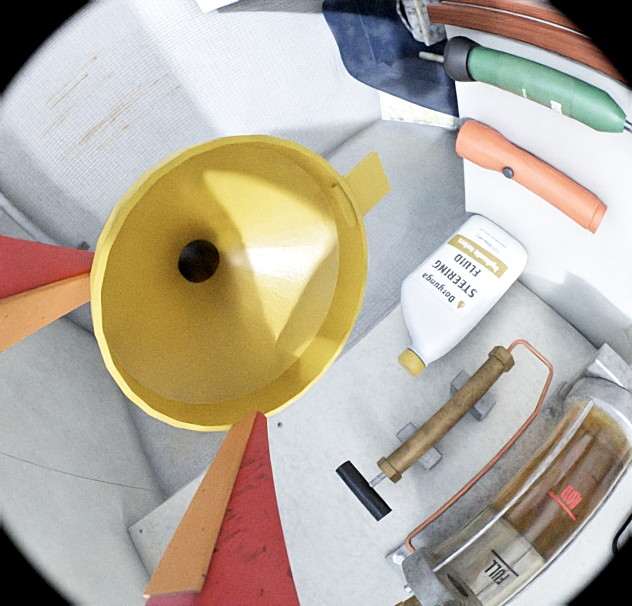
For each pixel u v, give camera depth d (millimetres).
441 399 430
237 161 95
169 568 52
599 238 268
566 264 346
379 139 998
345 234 121
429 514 362
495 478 348
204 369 119
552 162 264
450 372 443
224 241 129
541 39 152
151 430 763
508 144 282
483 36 211
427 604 202
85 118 548
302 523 406
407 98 689
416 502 376
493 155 290
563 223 308
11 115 407
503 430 380
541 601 237
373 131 1030
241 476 75
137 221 85
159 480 688
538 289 434
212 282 133
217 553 51
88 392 694
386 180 114
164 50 556
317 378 126
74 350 751
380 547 360
